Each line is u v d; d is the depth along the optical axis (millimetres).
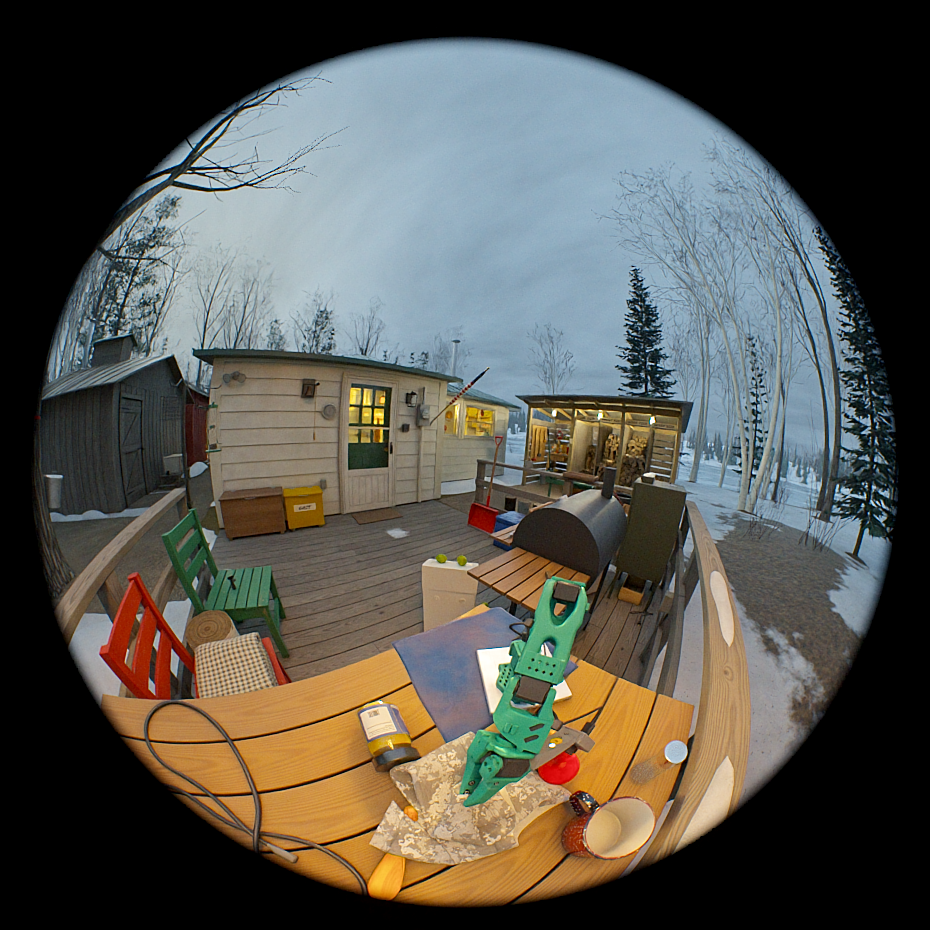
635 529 1582
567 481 2530
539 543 1043
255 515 2151
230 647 455
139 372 1547
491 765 112
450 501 4546
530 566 951
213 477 1982
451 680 336
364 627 1350
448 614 1324
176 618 692
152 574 853
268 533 2341
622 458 4565
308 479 2952
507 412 7402
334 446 3152
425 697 293
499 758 117
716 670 195
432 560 1437
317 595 1557
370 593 1732
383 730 183
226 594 790
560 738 140
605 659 1087
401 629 1395
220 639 524
